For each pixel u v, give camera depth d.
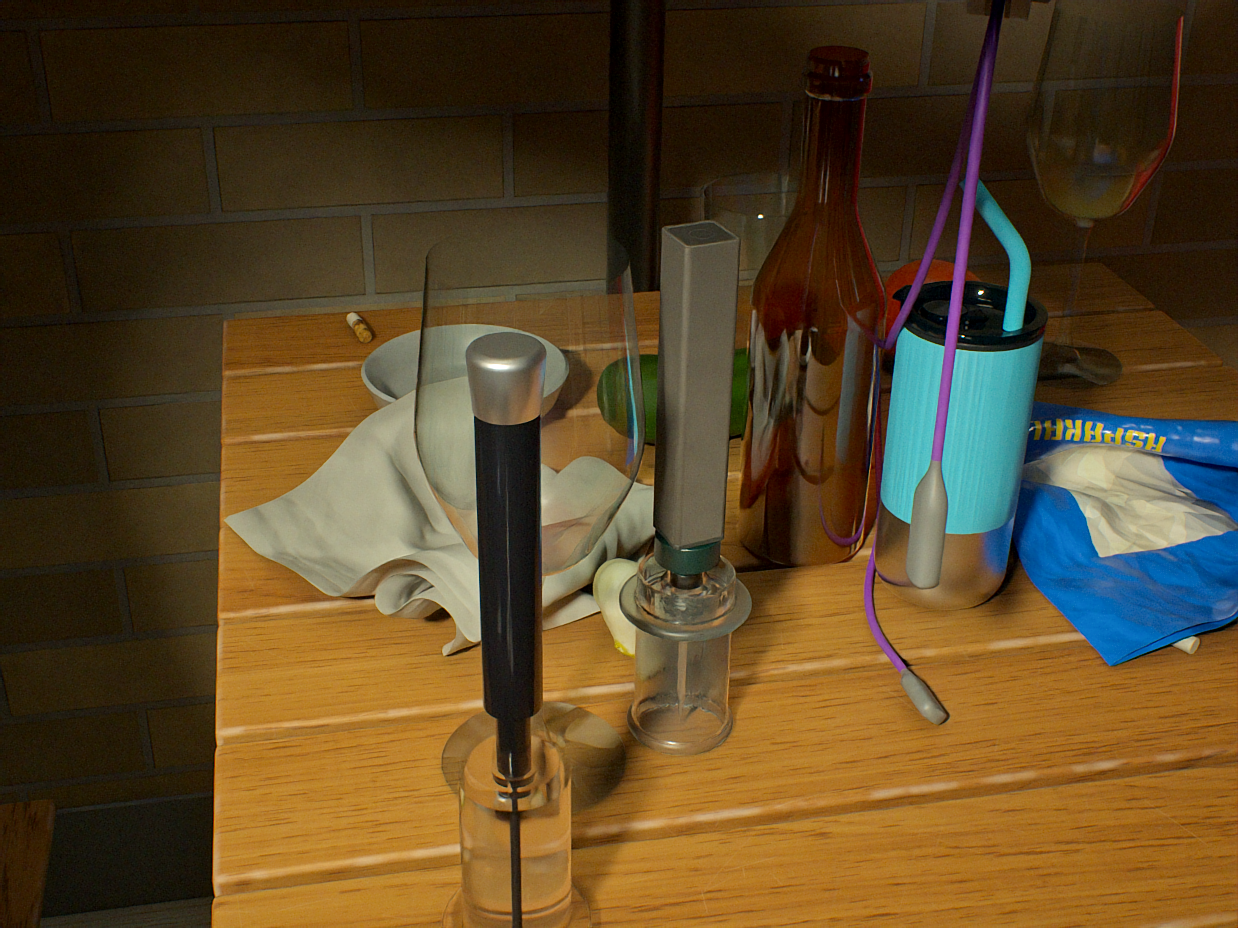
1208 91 1.343
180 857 1.501
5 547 1.318
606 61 1.225
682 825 0.587
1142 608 0.695
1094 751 0.624
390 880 0.555
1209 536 0.759
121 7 1.134
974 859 0.569
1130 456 0.816
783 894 0.553
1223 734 0.634
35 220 1.194
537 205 1.270
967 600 0.700
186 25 1.149
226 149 1.198
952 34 1.272
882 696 0.652
